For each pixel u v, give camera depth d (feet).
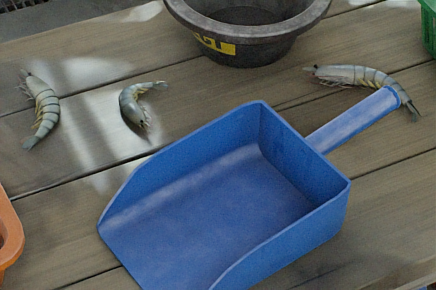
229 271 2.611
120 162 3.165
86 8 8.089
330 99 3.407
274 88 3.442
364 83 3.406
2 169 3.125
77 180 3.098
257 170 3.136
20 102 3.358
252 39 3.233
